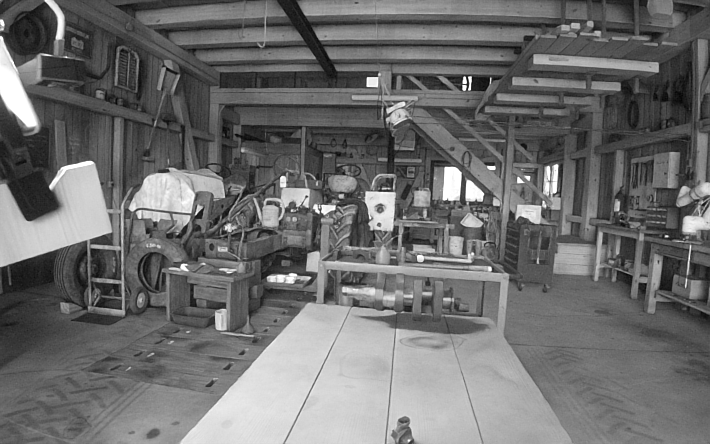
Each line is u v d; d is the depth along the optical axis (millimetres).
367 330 1112
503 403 732
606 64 3488
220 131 8181
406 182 10925
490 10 4846
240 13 5318
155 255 4054
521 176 7462
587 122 7306
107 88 5183
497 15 4850
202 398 2198
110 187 5345
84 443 1682
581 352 3093
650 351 3094
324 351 951
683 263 4409
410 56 6725
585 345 3251
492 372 869
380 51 6792
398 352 965
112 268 3936
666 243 3911
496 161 8363
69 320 3256
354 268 1968
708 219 3646
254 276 3849
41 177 350
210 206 4602
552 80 4261
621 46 3176
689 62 4395
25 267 4091
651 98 5413
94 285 3524
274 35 6156
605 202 6811
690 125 4352
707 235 4178
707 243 3731
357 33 5968
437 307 1085
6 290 3853
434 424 658
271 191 9228
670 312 4287
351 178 6420
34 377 2221
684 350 3094
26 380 2171
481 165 7556
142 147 6052
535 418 677
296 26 5231
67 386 2170
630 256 5884
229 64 7917
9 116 297
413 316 1102
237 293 3314
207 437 589
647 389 2421
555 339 3395
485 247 7598
